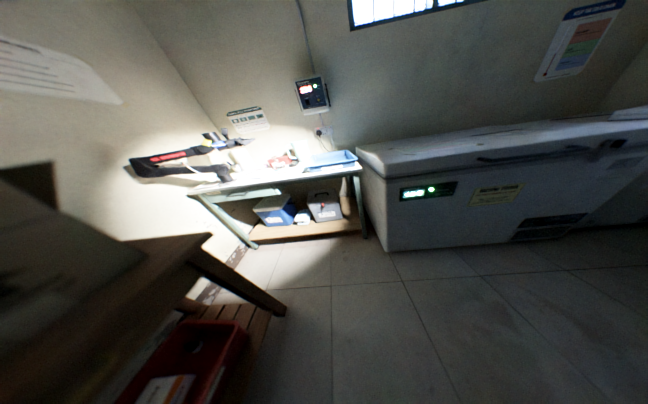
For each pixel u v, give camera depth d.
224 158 1.117
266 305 0.570
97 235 0.265
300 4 0.740
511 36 0.814
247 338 0.525
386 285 0.732
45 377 0.161
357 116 1.060
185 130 0.865
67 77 0.497
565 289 0.607
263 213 1.055
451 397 0.418
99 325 0.200
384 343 0.541
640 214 0.766
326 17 0.767
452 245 0.839
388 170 0.532
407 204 0.637
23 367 0.166
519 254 0.774
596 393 0.391
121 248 0.289
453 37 0.815
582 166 0.525
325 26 0.787
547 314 0.546
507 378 0.433
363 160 0.882
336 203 0.998
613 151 0.488
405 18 0.783
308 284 0.800
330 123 1.088
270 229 1.133
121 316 0.219
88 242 0.255
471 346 0.502
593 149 0.484
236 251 1.026
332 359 0.524
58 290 0.222
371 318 0.617
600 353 0.448
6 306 0.188
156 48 0.810
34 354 0.176
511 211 0.667
